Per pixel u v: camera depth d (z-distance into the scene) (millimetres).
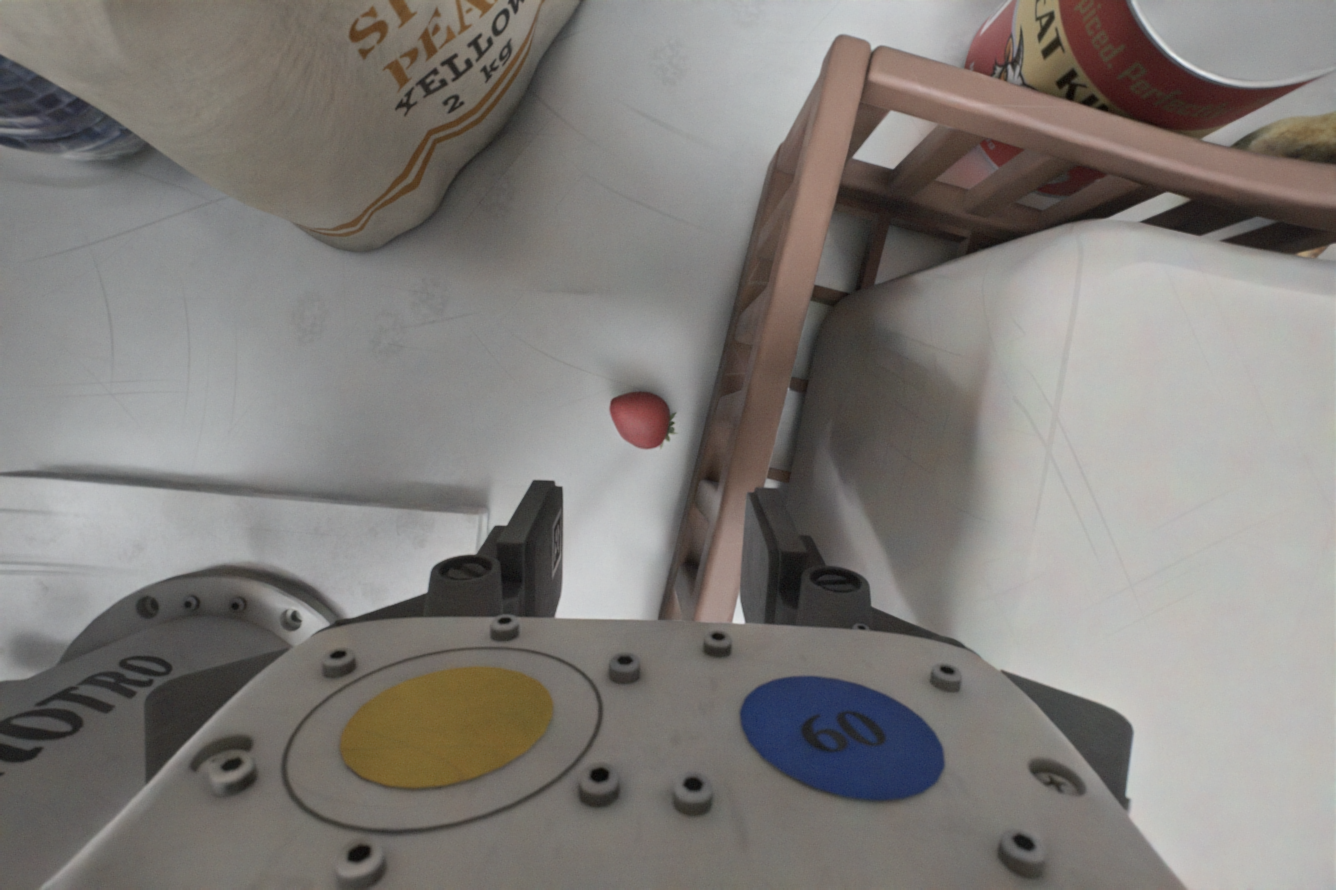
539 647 87
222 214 286
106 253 283
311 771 64
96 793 165
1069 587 151
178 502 272
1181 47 207
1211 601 154
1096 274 151
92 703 185
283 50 162
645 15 296
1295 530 155
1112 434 152
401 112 228
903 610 177
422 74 221
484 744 67
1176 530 153
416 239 291
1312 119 303
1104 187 240
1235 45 207
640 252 297
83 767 167
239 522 274
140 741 182
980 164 306
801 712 74
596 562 298
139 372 285
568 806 59
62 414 283
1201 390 153
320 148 195
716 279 299
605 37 295
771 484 302
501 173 293
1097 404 151
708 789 59
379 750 66
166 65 145
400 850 54
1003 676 88
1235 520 154
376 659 84
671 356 298
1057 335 151
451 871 52
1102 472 152
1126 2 208
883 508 199
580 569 297
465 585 118
